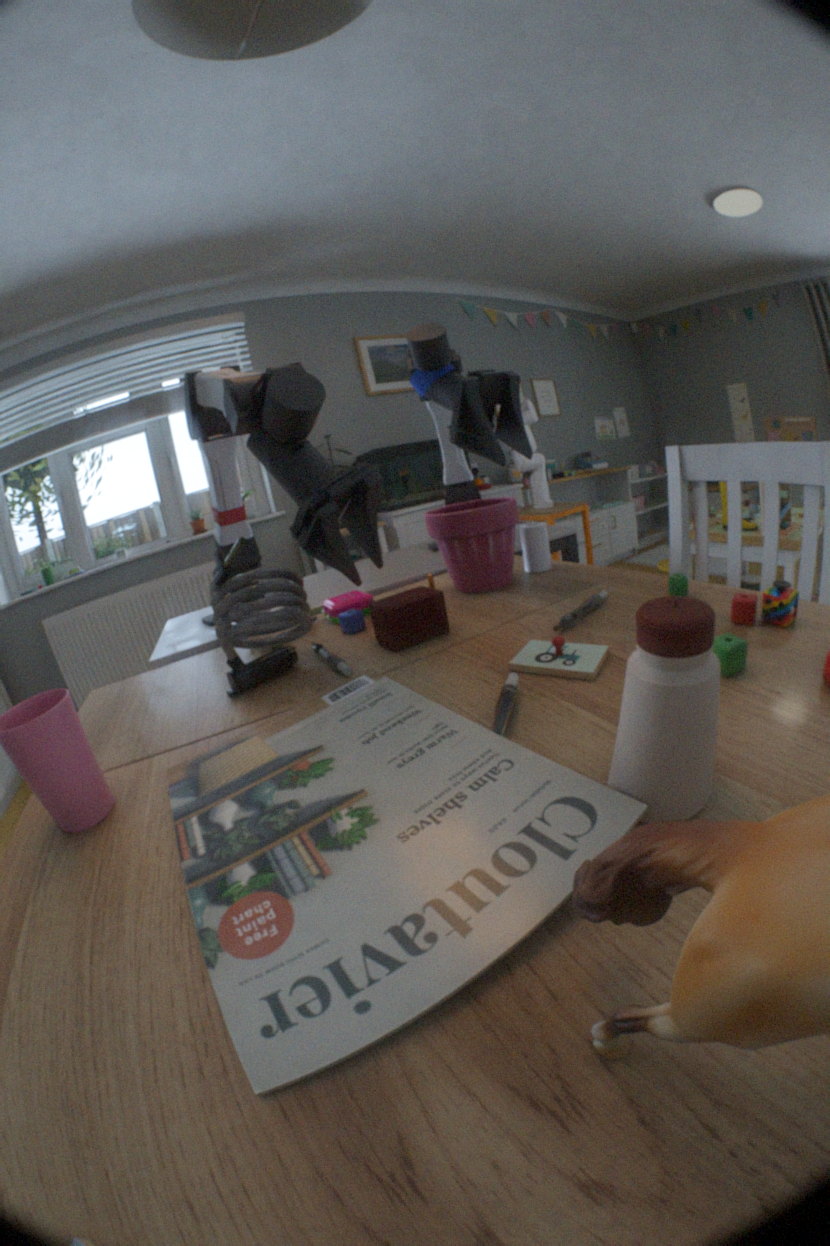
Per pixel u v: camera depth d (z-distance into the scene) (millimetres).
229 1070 87
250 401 425
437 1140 57
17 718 251
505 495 2520
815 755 155
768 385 2369
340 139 921
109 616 2002
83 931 152
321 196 1297
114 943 148
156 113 523
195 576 2166
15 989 99
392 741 283
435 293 2516
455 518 565
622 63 375
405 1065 90
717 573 2350
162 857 217
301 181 1154
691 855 58
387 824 210
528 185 1312
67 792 234
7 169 409
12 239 746
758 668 254
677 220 1423
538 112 761
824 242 993
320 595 795
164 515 2307
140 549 2269
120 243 1154
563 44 360
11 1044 64
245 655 576
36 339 1537
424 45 444
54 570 2069
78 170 613
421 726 290
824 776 138
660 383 3415
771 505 570
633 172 1062
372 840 201
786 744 175
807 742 166
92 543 2159
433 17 313
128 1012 107
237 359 2240
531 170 1181
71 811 236
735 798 161
